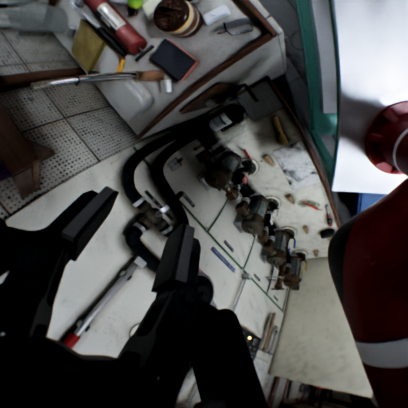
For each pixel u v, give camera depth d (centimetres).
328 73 63.6
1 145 19.2
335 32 21.9
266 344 73.6
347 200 125.1
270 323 83.2
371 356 10.9
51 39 42.3
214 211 82.0
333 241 21.3
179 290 5.8
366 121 30.0
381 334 11.1
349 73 25.5
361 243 16.0
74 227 5.4
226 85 45.6
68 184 40.5
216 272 70.5
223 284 71.1
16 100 33.1
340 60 24.6
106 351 31.8
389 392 7.7
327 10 43.8
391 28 16.1
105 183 48.7
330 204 95.9
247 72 45.9
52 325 26.7
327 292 102.0
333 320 82.4
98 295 37.1
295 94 95.5
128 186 48.7
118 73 28.7
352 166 38.1
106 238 44.2
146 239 53.2
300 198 103.0
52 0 28.7
